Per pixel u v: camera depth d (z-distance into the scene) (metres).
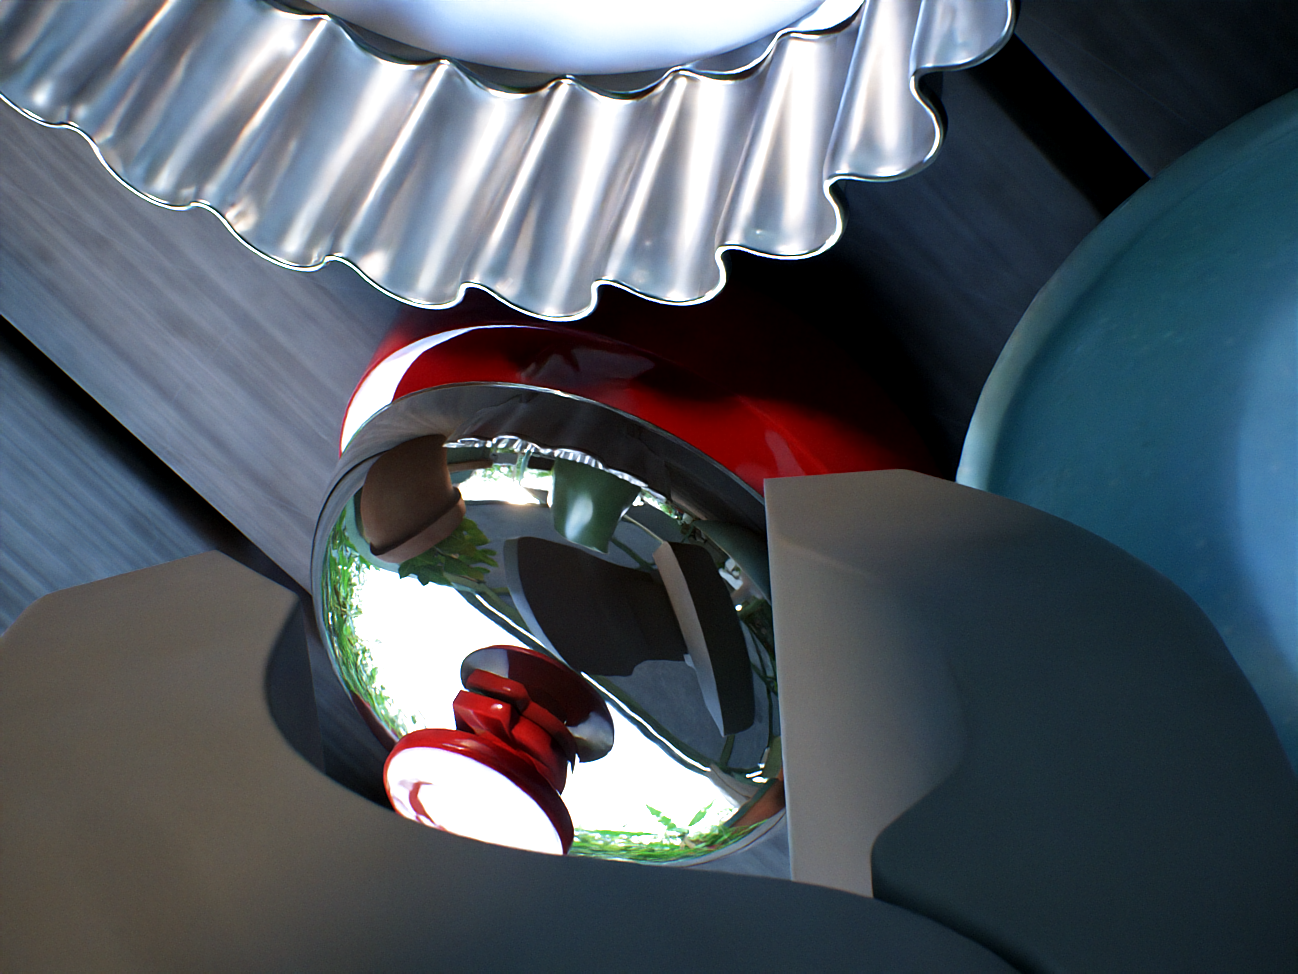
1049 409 0.224
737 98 0.237
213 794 0.156
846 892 0.141
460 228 0.245
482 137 0.249
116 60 0.248
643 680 0.247
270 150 0.248
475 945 0.139
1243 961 0.132
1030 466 0.228
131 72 0.247
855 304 0.252
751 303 0.254
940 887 0.141
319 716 0.339
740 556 0.246
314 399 0.296
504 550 0.246
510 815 0.250
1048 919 0.137
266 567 0.326
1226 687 0.158
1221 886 0.139
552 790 0.248
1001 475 0.225
